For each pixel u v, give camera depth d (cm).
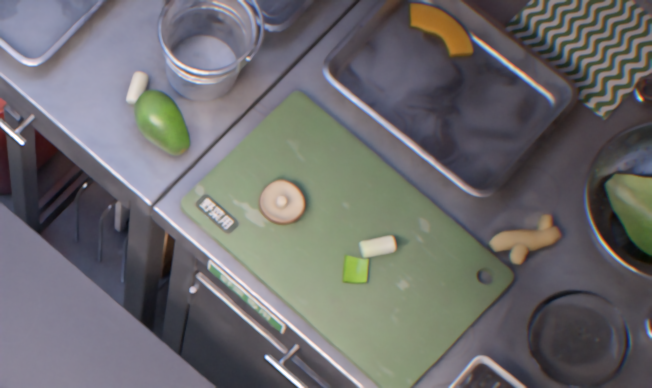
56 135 226.7
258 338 237.9
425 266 216.0
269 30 222.9
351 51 224.5
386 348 212.8
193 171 221.3
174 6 217.5
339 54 222.4
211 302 241.4
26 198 272.6
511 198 219.9
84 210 292.8
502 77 224.5
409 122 222.7
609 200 215.6
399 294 214.9
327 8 228.1
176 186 220.7
